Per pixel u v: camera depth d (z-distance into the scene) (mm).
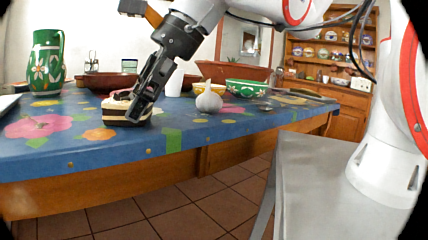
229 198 1290
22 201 183
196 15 248
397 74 78
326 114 1017
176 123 334
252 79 844
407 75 67
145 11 242
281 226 160
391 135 167
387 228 118
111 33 1226
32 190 195
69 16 983
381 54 187
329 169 259
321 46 2364
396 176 151
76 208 249
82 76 517
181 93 694
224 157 423
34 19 820
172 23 251
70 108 361
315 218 156
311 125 849
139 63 1440
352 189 200
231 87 646
